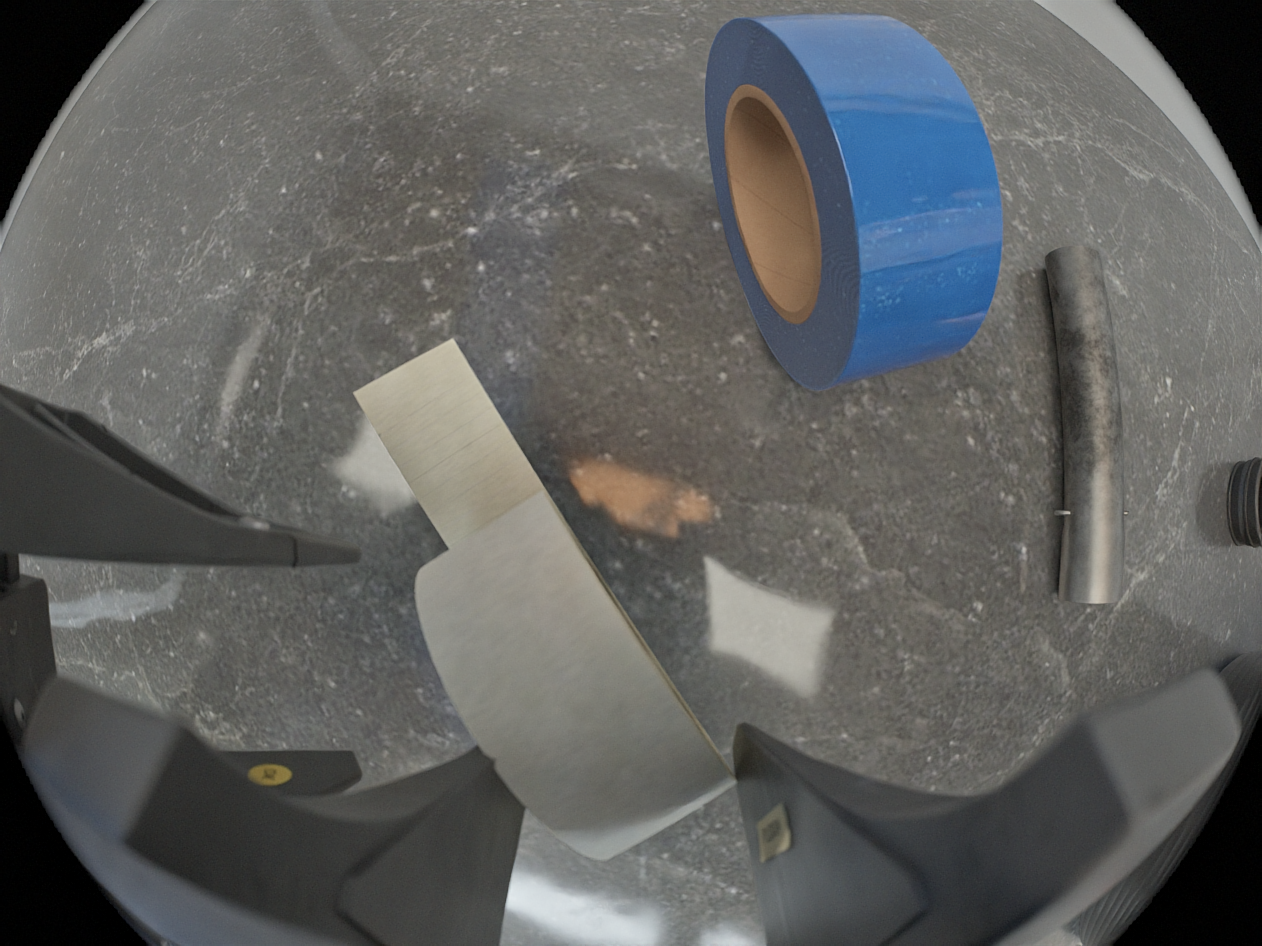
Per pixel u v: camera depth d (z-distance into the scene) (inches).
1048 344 9.85
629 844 4.54
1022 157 10.10
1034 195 10.04
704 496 9.79
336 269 10.14
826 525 9.73
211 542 3.09
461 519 7.05
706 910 9.34
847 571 9.68
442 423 6.94
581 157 10.18
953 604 9.61
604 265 10.04
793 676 9.60
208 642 9.77
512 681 4.06
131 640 9.80
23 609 2.61
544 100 10.28
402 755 9.61
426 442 6.92
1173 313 9.85
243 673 9.73
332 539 4.63
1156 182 10.06
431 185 10.20
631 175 10.14
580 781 3.98
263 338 10.09
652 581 9.73
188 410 10.05
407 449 6.88
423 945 2.27
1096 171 10.08
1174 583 9.49
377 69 10.43
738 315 9.96
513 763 3.92
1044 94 10.21
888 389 9.85
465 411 6.98
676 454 9.84
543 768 3.94
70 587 9.89
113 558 2.37
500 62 10.36
